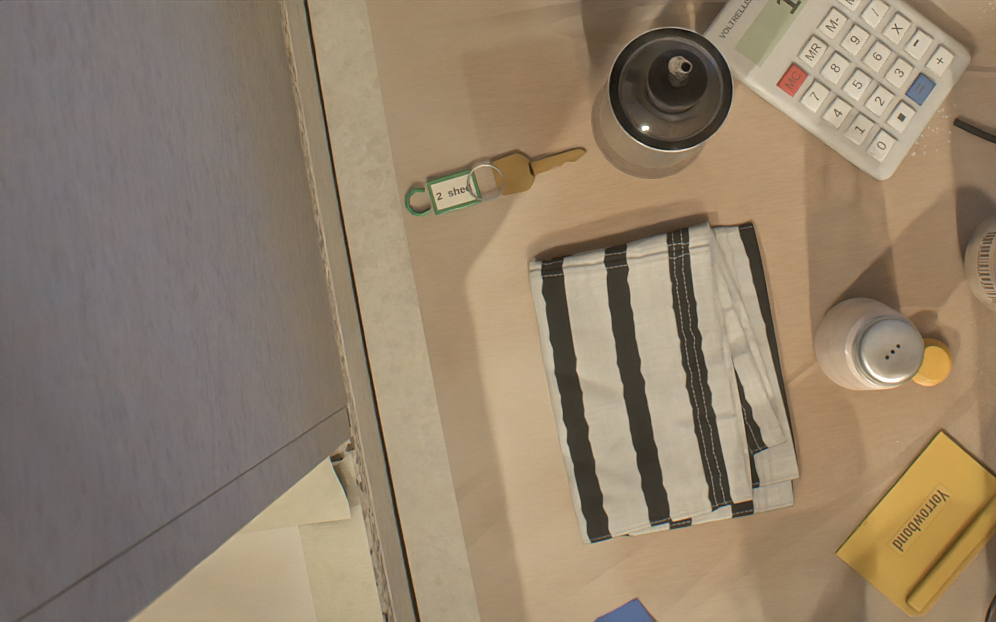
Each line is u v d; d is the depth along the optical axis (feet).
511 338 3.432
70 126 1.523
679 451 3.377
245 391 2.101
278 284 2.521
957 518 3.385
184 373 1.786
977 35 3.547
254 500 2.031
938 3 3.555
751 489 3.381
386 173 3.474
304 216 2.937
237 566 2.962
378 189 3.469
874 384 3.160
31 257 1.326
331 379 2.872
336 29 3.515
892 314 3.181
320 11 3.520
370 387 3.406
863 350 3.090
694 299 3.424
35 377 1.272
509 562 3.363
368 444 3.194
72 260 1.444
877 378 3.083
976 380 3.439
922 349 3.094
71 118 1.532
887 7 3.487
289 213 2.770
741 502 3.384
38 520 1.202
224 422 1.937
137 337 1.617
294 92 3.140
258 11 2.843
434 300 3.439
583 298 3.409
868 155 3.457
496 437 3.401
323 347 2.855
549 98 3.507
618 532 3.347
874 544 3.373
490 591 3.353
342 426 2.916
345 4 3.523
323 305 2.956
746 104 3.514
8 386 1.203
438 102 3.500
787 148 3.502
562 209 3.473
